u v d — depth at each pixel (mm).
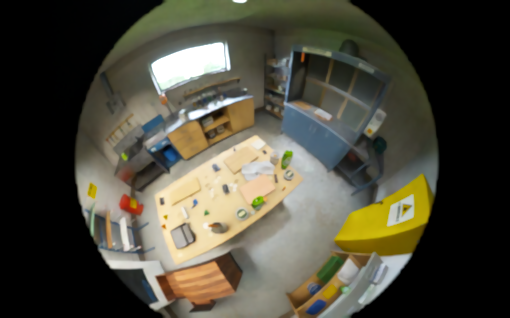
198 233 628
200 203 782
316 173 1915
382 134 1069
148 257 757
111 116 641
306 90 1873
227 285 504
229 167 977
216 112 2408
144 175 1653
